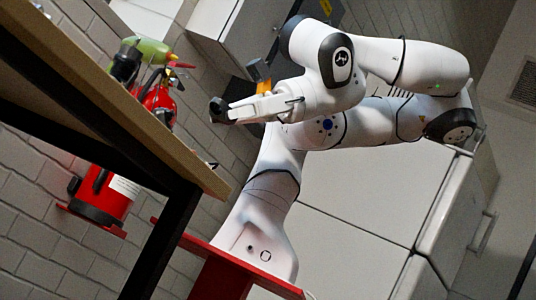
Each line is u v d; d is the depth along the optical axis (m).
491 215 3.983
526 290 5.749
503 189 5.949
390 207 3.588
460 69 2.256
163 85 2.827
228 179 3.654
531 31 6.193
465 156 3.570
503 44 6.218
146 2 3.004
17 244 2.690
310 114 2.106
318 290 3.571
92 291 3.110
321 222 3.643
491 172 5.717
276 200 2.259
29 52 1.403
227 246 2.219
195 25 3.021
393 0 4.446
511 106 6.086
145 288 1.876
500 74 6.166
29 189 2.649
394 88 3.769
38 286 2.846
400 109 2.372
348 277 3.554
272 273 2.218
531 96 6.059
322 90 2.105
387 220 3.577
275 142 2.329
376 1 4.278
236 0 3.007
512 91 6.097
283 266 2.222
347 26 4.103
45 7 2.447
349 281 3.549
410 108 2.378
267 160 2.284
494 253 5.852
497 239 5.871
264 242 2.227
